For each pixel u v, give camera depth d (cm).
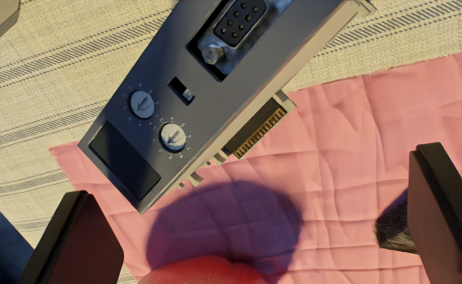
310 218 23.4
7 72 19.2
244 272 23.2
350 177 21.6
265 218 23.6
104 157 13.4
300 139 20.4
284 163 21.3
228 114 11.2
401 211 21.9
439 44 17.4
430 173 9.9
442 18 16.8
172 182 12.7
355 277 26.1
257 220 23.7
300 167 21.4
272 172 21.6
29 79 19.4
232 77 10.9
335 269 25.8
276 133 20.2
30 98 19.9
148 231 24.7
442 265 9.5
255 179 22.0
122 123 12.7
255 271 23.7
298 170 21.5
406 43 17.5
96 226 12.3
